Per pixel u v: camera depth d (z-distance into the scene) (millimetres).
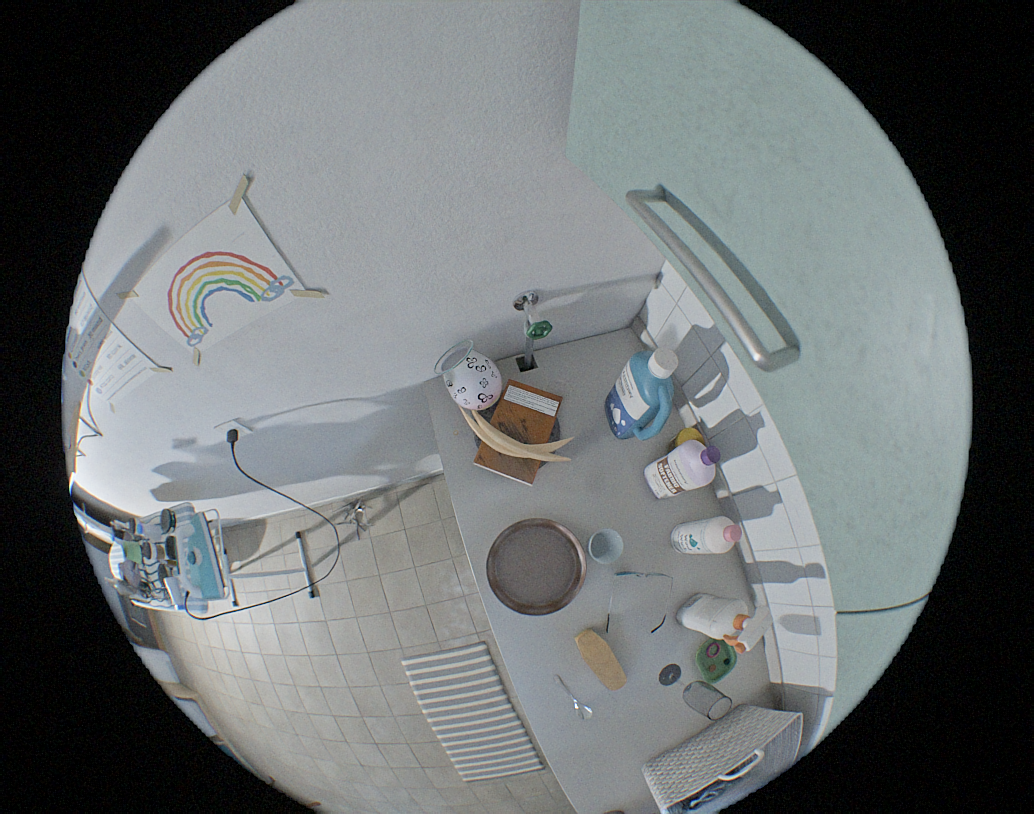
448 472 685
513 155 348
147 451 511
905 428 71
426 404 901
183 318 322
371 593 1302
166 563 469
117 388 299
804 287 121
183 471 690
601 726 434
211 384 477
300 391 634
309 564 1333
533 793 778
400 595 1310
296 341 503
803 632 367
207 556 549
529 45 205
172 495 790
